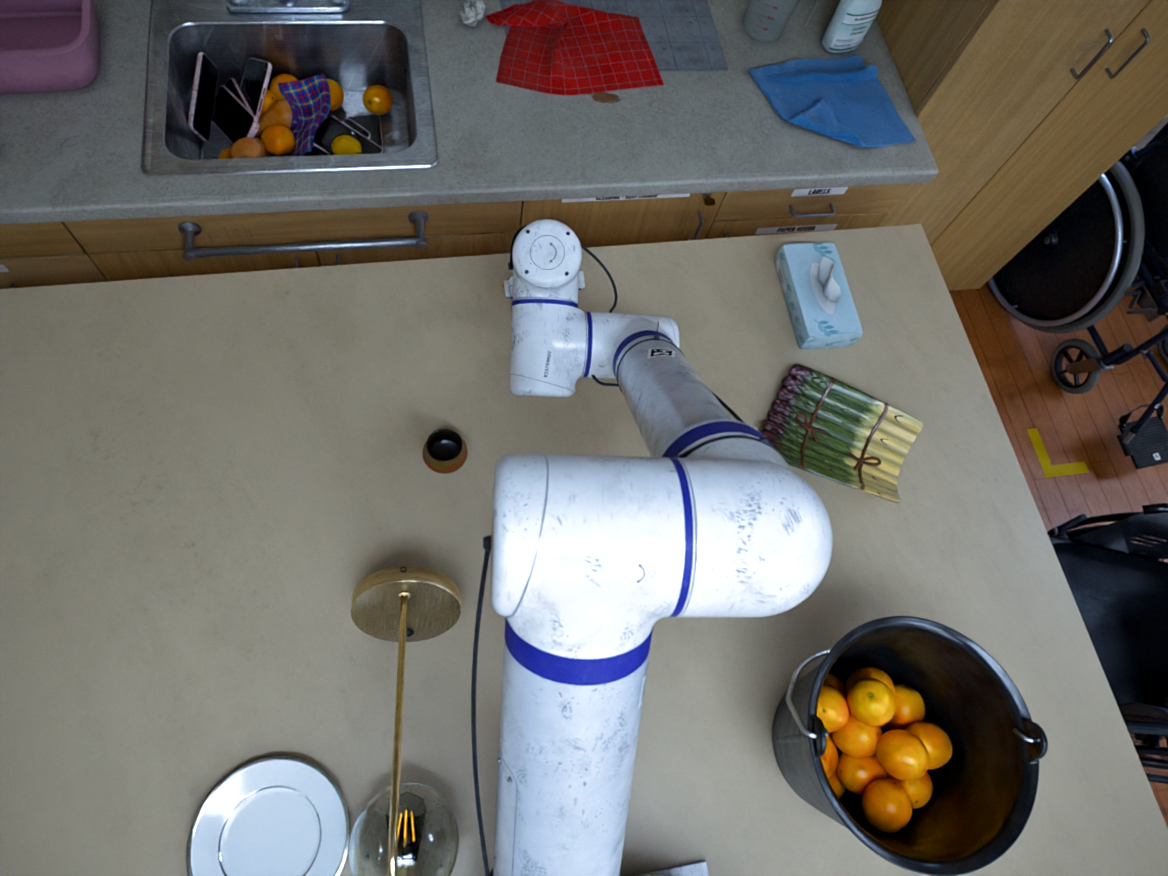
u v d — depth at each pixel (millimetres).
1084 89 1789
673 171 1630
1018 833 961
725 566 599
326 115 1707
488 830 1125
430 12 1721
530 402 1399
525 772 682
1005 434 1498
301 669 1178
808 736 966
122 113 1513
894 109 1777
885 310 1578
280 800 1101
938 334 1571
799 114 1703
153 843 1068
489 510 1311
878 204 1875
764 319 1532
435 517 1295
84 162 1459
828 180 1692
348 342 1400
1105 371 2694
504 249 1807
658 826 1155
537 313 1126
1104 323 2776
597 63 1720
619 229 1805
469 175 1560
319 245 1585
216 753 1120
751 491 616
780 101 1743
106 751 1104
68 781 1084
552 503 589
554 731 651
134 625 1172
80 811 1072
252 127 1650
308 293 1428
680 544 593
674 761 1193
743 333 1513
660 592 602
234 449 1297
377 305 1437
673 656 1255
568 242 1094
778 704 1246
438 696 1187
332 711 1160
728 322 1519
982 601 1358
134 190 1449
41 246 1555
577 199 1680
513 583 585
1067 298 2470
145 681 1145
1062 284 2479
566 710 641
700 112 1705
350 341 1401
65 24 1577
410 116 1735
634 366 1002
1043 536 1423
